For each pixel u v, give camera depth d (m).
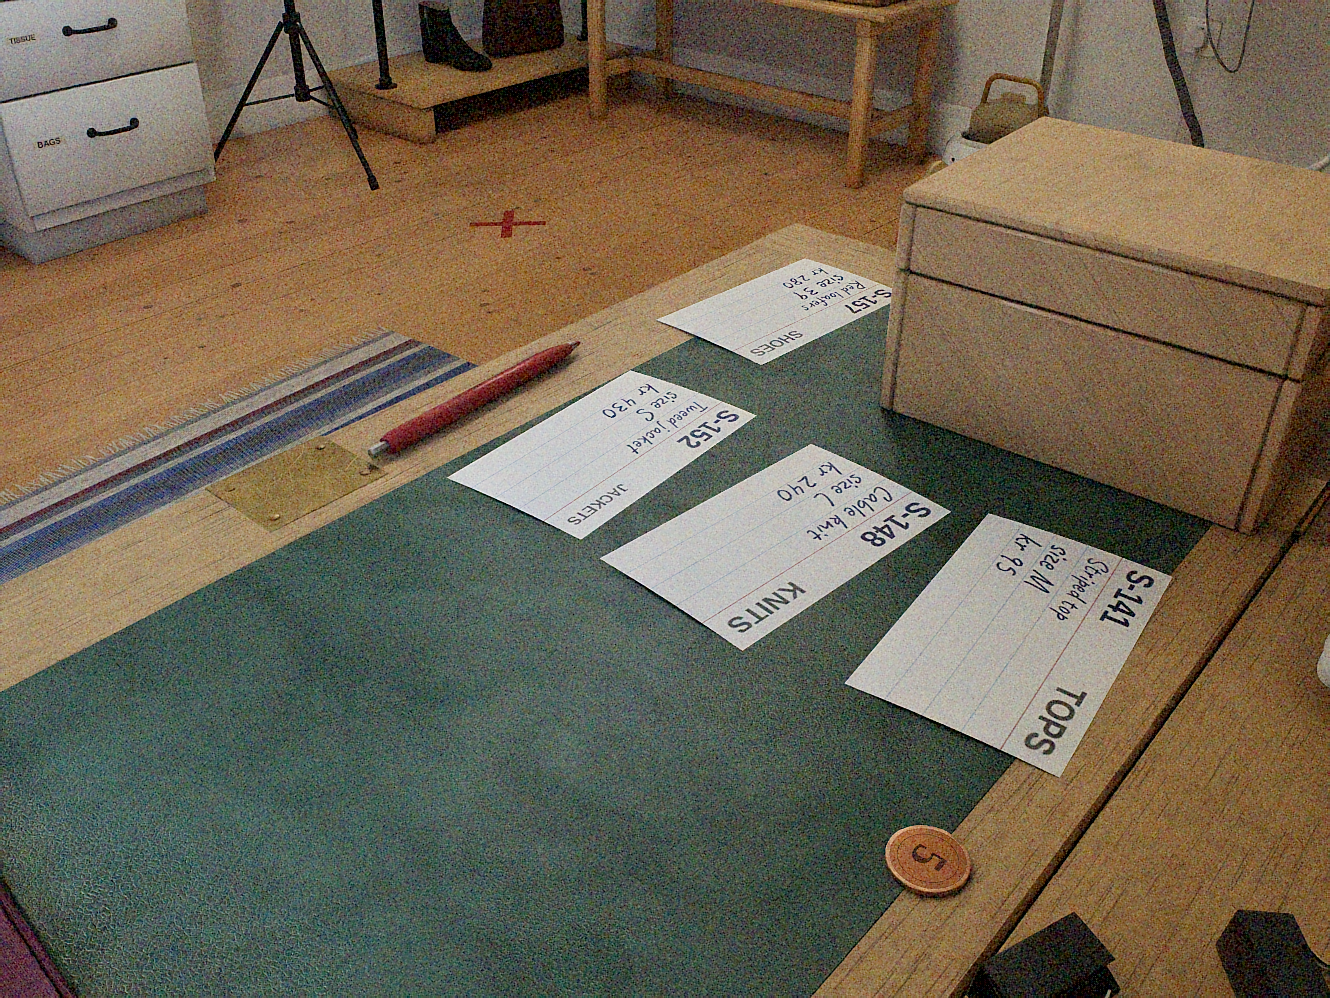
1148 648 0.421
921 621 0.433
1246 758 0.376
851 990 0.307
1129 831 0.351
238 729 0.384
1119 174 0.528
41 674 0.405
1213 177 0.527
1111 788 0.368
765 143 3.389
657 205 2.948
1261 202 0.500
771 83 3.591
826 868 0.339
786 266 0.714
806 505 0.495
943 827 0.352
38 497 1.826
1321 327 0.428
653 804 0.359
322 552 0.467
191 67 2.650
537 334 2.328
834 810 0.358
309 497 0.499
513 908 0.327
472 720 0.389
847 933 0.321
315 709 0.393
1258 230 0.471
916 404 0.553
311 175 3.129
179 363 2.215
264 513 0.489
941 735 0.384
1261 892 0.332
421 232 2.783
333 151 3.304
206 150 2.753
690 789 0.365
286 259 2.642
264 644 0.420
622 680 0.406
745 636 0.425
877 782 0.367
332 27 3.534
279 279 2.548
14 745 0.377
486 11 3.643
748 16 3.566
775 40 3.539
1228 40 2.720
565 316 2.398
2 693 0.397
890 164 3.242
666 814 0.356
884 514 0.490
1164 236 0.464
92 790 0.361
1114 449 0.500
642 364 0.604
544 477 0.512
